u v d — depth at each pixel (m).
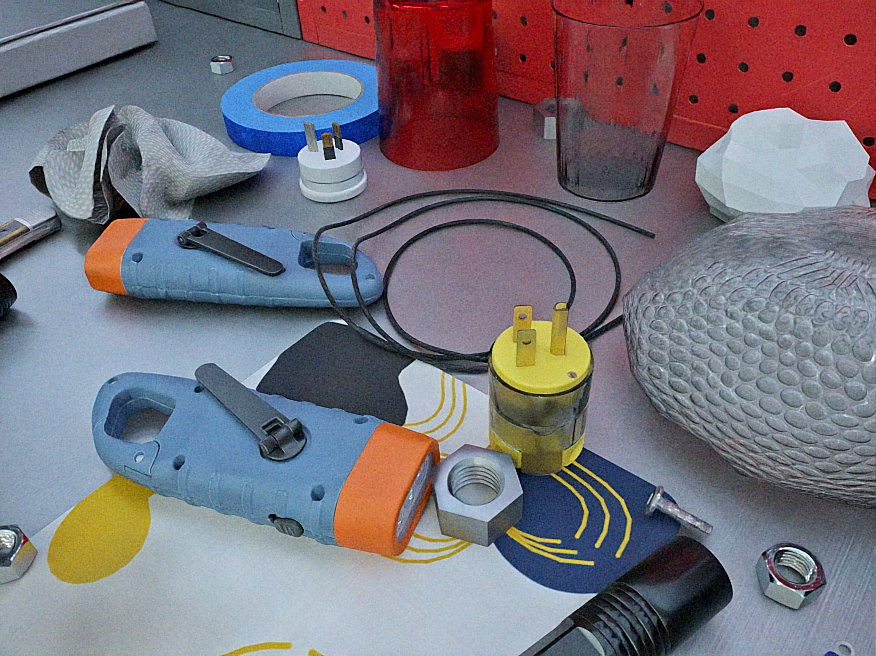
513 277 0.373
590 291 0.362
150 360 0.338
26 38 0.571
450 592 0.242
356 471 0.245
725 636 0.228
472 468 0.266
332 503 0.239
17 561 0.250
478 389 0.314
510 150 0.477
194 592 0.246
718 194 0.374
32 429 0.309
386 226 0.407
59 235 0.424
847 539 0.252
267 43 0.651
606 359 0.325
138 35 0.637
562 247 0.392
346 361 0.329
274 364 0.330
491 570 0.247
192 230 0.361
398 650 0.228
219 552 0.257
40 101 0.575
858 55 0.376
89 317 0.365
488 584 0.243
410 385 0.316
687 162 0.455
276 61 0.616
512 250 0.392
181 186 0.420
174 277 0.352
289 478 0.247
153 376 0.302
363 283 0.348
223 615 0.239
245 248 0.353
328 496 0.240
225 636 0.234
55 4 0.620
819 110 0.402
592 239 0.396
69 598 0.247
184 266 0.351
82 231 0.426
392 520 0.234
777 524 0.258
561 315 0.243
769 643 0.226
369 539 0.237
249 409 0.268
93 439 0.303
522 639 0.229
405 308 0.358
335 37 0.619
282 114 0.536
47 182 0.403
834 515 0.259
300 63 0.561
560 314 0.243
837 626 0.229
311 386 0.318
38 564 0.257
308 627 0.235
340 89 0.552
